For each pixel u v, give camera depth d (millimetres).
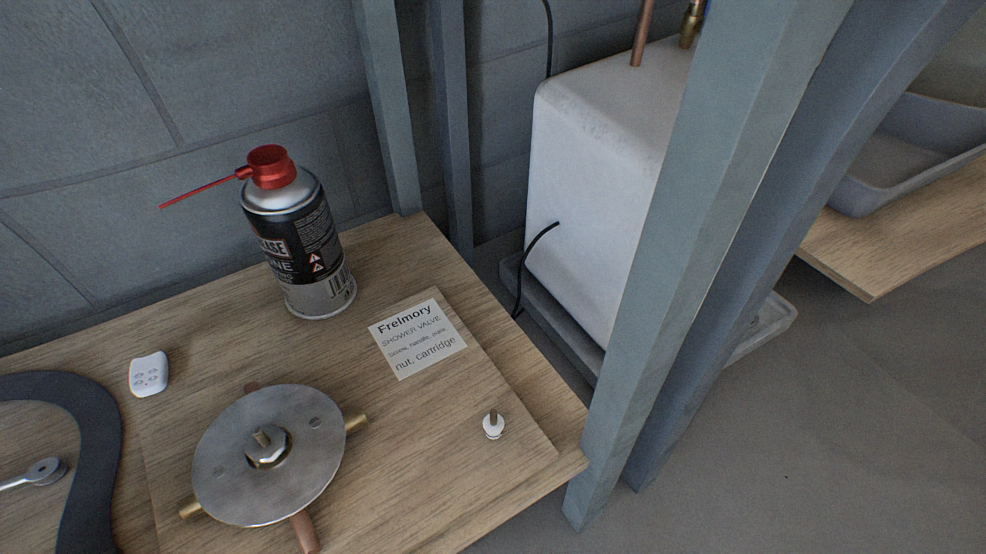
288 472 537
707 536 759
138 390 665
